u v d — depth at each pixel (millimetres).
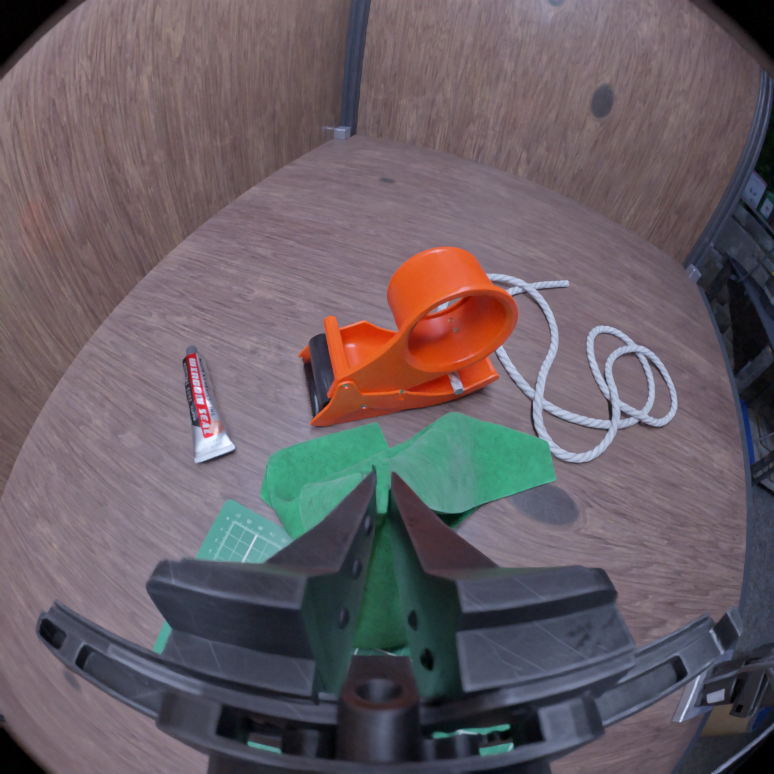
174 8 117
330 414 275
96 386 282
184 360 286
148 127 241
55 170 156
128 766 80
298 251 407
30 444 233
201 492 250
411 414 307
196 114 295
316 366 280
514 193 573
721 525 268
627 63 292
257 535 238
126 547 213
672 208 501
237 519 241
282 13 262
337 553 73
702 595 224
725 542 256
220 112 330
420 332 279
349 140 641
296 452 263
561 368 354
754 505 1205
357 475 139
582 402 335
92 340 310
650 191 504
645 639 206
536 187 614
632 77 315
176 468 256
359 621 179
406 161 592
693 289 533
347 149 607
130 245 320
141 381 293
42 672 104
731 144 276
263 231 426
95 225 252
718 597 219
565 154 542
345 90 554
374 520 112
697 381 383
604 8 194
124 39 104
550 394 335
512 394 329
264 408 295
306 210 460
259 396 300
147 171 283
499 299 215
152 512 234
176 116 268
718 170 353
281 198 476
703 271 1053
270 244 411
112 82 145
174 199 353
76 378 283
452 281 212
